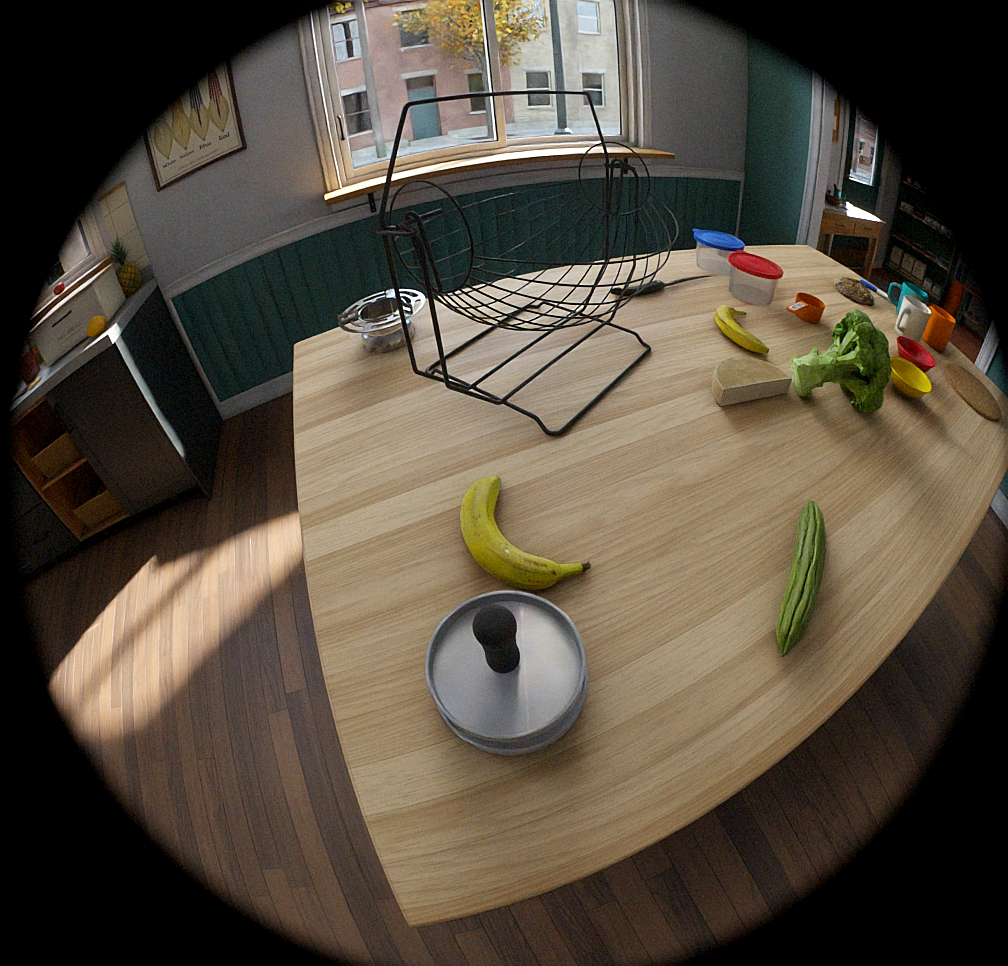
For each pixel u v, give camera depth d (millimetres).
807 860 673
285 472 1787
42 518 1252
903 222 2901
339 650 380
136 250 1286
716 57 1520
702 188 2208
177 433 1516
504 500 484
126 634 1262
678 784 279
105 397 1172
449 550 447
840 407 549
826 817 745
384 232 359
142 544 1572
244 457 1883
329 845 845
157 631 1282
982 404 531
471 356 672
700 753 294
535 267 2278
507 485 497
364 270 1932
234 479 1791
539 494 486
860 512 425
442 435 559
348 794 955
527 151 1792
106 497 1468
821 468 476
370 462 538
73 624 1267
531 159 1657
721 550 419
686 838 816
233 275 1641
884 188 2571
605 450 521
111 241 1179
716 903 662
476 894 232
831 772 834
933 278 2860
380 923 691
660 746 304
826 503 441
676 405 566
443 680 312
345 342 748
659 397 579
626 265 886
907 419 525
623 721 322
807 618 327
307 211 1612
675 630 370
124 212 1127
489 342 696
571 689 301
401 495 499
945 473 444
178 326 1648
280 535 1564
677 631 370
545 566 403
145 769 906
